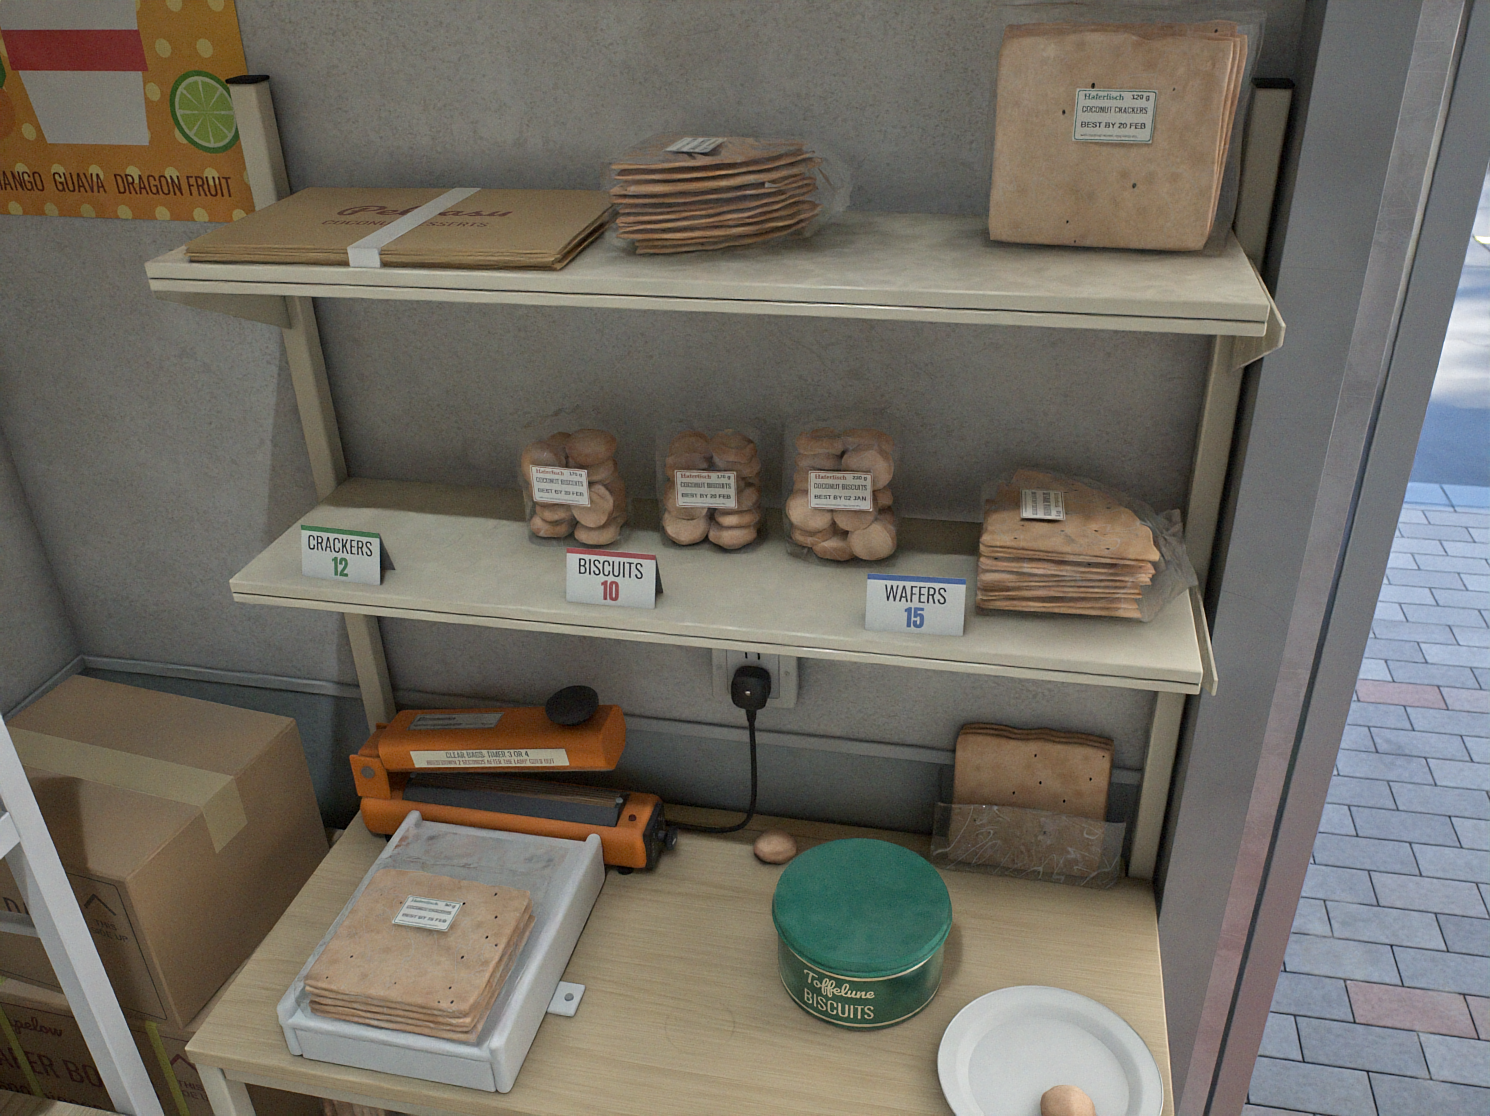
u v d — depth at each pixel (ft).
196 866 3.833
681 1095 3.365
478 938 3.484
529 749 3.932
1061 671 3.019
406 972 3.378
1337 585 3.830
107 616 4.640
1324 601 3.805
